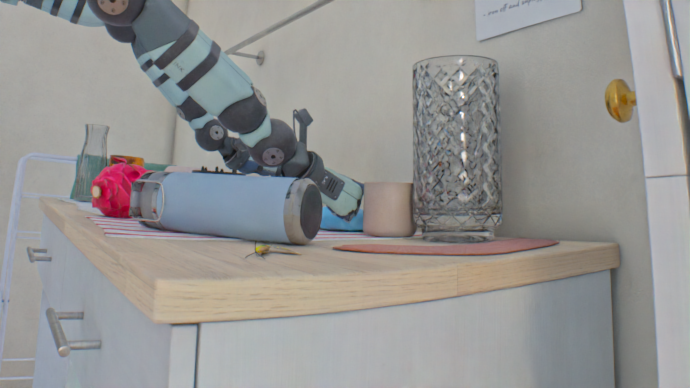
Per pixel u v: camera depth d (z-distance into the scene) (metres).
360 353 0.381
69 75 2.061
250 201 0.601
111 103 2.124
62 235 0.883
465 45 0.899
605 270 0.570
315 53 1.333
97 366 0.488
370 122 1.084
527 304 0.488
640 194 0.584
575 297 0.529
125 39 1.048
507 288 0.479
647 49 0.340
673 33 0.325
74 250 0.731
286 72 1.448
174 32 0.646
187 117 1.069
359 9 1.204
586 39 0.697
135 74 2.210
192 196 0.632
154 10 0.636
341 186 0.778
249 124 0.693
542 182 0.709
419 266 0.430
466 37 0.901
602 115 0.652
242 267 0.394
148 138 2.168
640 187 0.586
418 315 0.418
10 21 1.987
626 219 0.591
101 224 0.665
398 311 0.409
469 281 0.448
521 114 0.767
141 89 2.207
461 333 0.436
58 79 2.034
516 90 0.785
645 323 0.539
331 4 1.315
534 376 0.469
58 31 2.081
